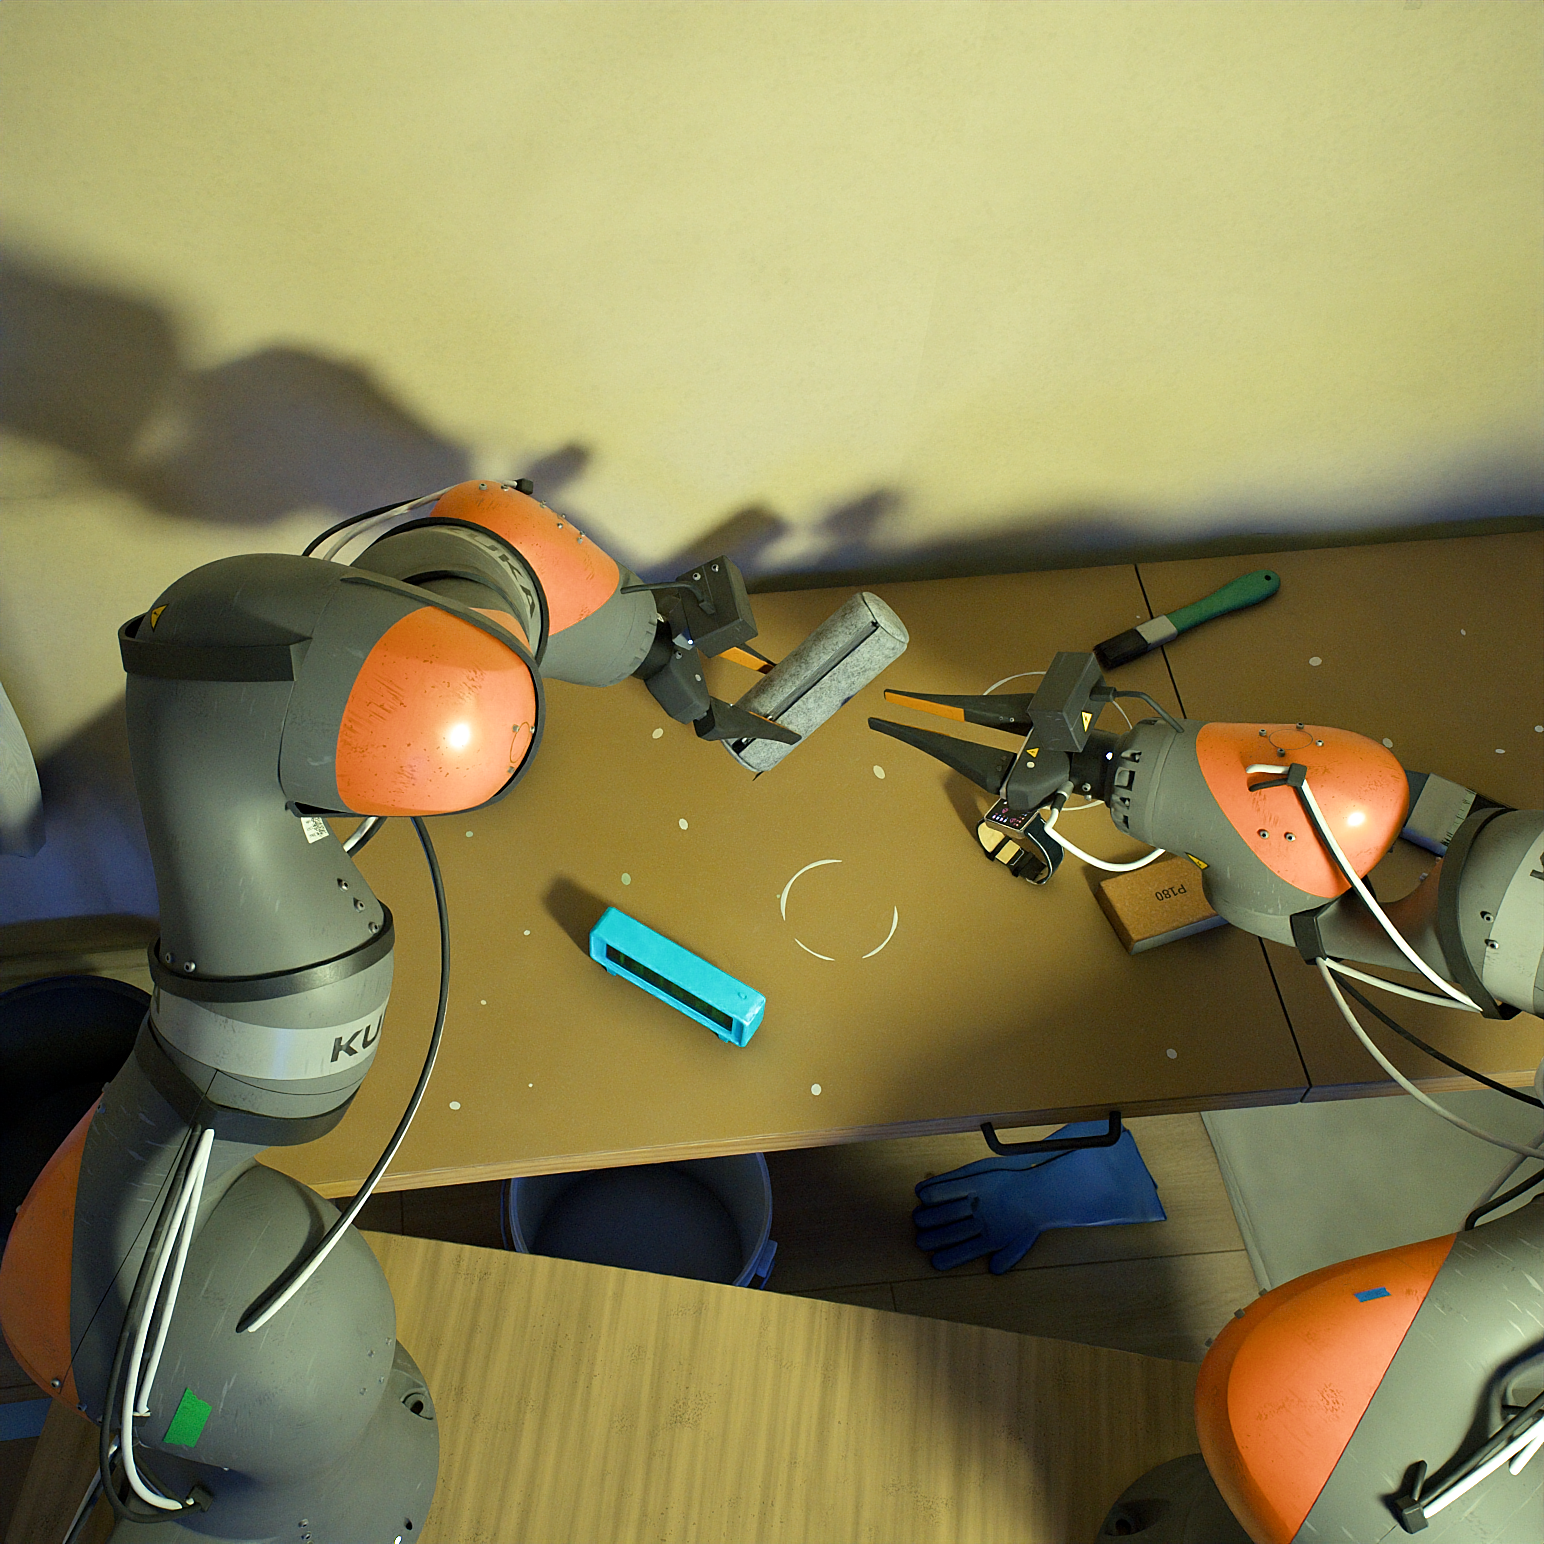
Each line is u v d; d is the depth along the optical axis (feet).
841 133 5.166
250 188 5.090
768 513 6.349
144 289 5.317
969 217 5.448
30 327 5.382
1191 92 5.206
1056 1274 7.804
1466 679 6.408
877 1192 7.968
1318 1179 8.037
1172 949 5.817
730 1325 5.378
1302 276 5.790
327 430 5.816
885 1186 7.984
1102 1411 5.284
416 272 5.371
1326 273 5.792
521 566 4.395
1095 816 6.073
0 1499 7.255
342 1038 3.820
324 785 3.592
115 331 5.424
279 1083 3.787
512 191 5.189
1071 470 6.357
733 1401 5.267
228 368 5.576
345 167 5.069
